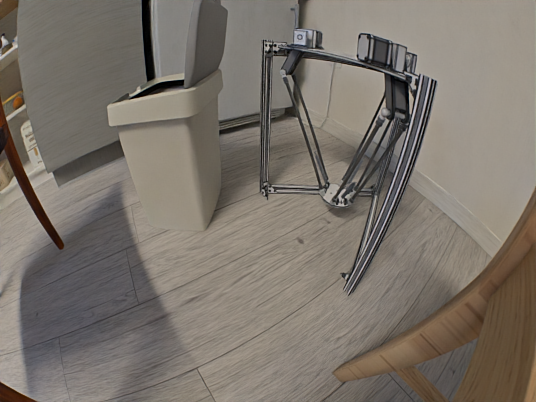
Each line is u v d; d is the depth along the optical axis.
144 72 0.761
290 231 0.653
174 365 0.369
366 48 0.263
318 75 1.079
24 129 0.648
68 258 0.529
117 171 0.891
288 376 0.366
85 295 0.451
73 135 0.699
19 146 0.795
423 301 0.462
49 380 0.242
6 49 0.304
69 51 0.490
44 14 0.294
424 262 0.554
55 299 0.416
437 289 0.481
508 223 0.445
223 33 0.486
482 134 0.476
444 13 0.380
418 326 0.189
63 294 0.436
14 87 0.573
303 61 1.120
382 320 0.442
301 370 0.375
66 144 0.694
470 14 0.287
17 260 0.470
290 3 0.803
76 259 0.531
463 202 0.633
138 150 0.474
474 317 0.108
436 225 0.669
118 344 0.378
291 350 0.408
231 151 0.991
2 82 0.469
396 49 0.249
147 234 0.628
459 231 0.642
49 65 0.457
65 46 0.463
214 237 0.631
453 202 0.669
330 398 0.324
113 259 0.550
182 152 0.479
